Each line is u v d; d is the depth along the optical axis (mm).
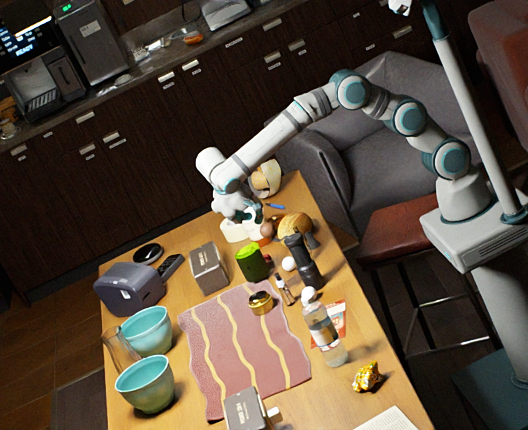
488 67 5904
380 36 7150
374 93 3725
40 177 7175
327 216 5853
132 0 7521
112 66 7178
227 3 7365
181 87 7096
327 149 5537
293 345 3652
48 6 2857
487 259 3770
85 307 7115
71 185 7214
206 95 7130
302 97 3695
